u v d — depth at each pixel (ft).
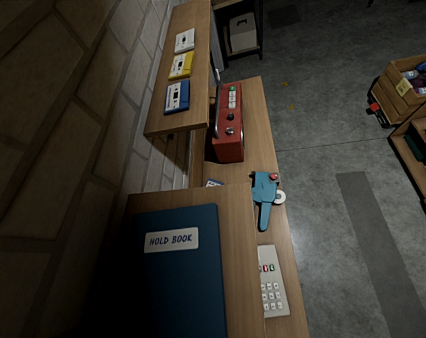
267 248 1.879
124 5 1.266
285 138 5.876
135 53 1.338
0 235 0.540
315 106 6.132
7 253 0.553
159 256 0.812
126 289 0.785
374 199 4.447
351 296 3.766
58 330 0.661
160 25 1.839
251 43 7.433
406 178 4.471
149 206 1.008
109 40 1.085
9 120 0.587
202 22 1.839
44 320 0.623
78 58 0.866
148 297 0.747
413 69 4.722
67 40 0.820
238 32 7.189
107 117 1.014
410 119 4.123
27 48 0.660
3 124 0.572
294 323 1.643
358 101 5.789
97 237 0.864
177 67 1.520
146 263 0.813
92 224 0.846
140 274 0.798
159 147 1.555
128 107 1.198
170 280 0.754
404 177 4.492
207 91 1.329
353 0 8.180
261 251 1.860
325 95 6.229
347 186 4.740
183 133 2.170
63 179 0.733
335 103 5.979
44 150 0.678
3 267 0.540
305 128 5.849
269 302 1.650
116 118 1.074
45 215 0.657
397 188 4.425
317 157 5.307
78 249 0.768
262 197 2.110
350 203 4.544
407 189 4.361
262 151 2.538
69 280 0.718
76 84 0.846
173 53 1.708
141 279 0.787
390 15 7.145
